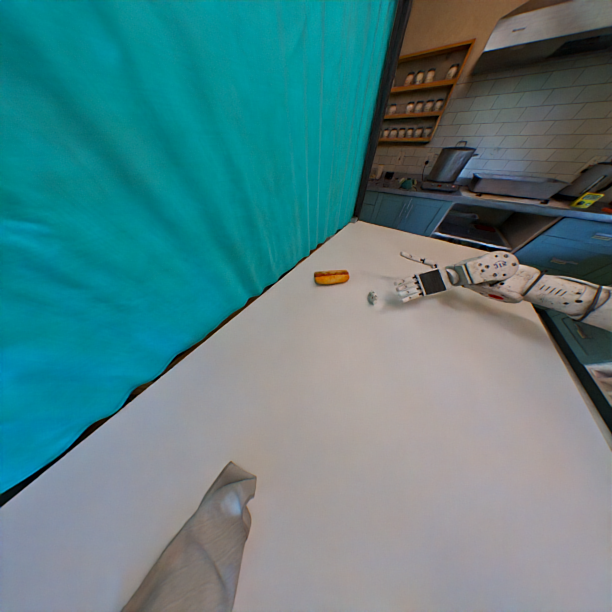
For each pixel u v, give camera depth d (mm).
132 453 245
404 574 176
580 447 251
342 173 632
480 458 242
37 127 137
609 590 170
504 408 288
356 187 834
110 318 231
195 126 215
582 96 906
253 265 433
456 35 998
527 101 1005
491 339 391
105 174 176
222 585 168
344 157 591
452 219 1506
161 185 211
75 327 208
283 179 385
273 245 467
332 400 296
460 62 1049
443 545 189
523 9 682
